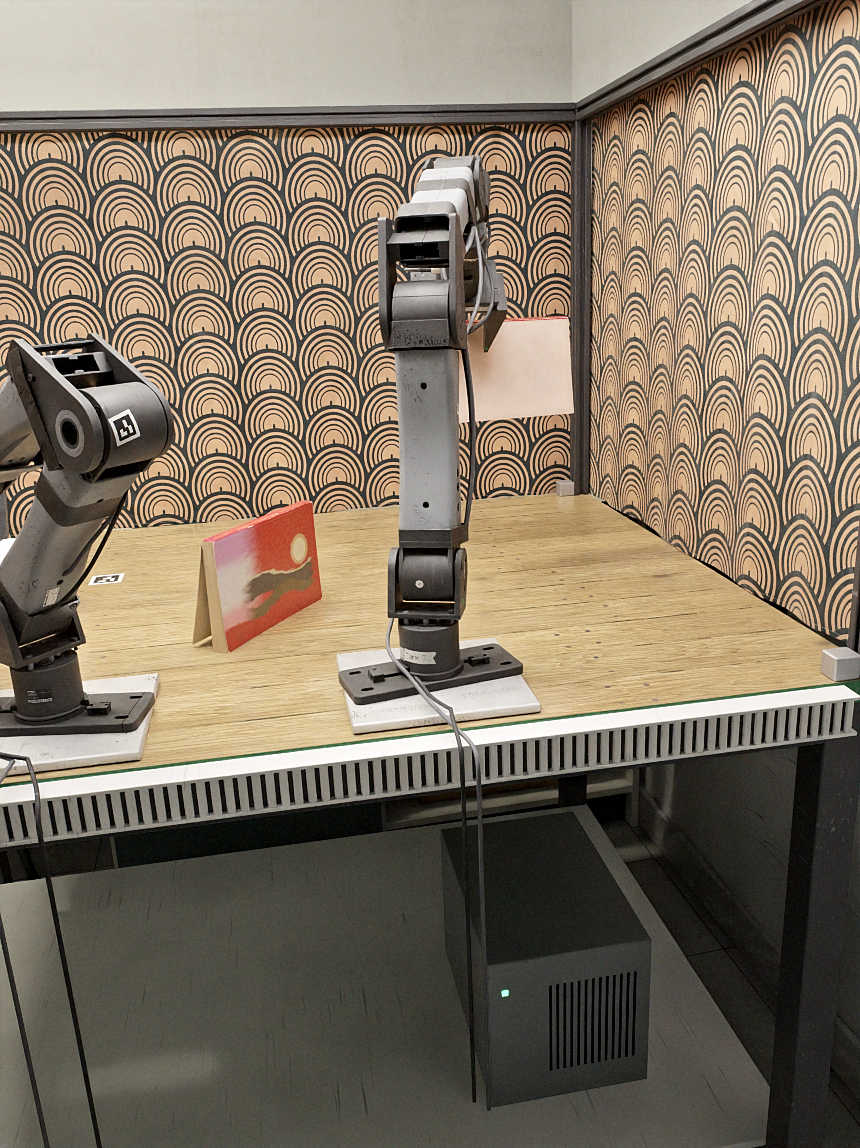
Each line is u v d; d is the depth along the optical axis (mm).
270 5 2167
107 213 1610
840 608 1087
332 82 2240
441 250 919
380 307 926
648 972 1286
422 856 1886
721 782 1958
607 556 1458
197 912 1746
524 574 1388
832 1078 1616
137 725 925
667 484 1510
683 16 1790
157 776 861
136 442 756
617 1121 1277
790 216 1098
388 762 884
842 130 993
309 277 1700
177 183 1618
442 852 1547
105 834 897
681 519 1462
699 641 1109
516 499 1860
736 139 1209
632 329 1599
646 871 2196
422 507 965
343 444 1803
